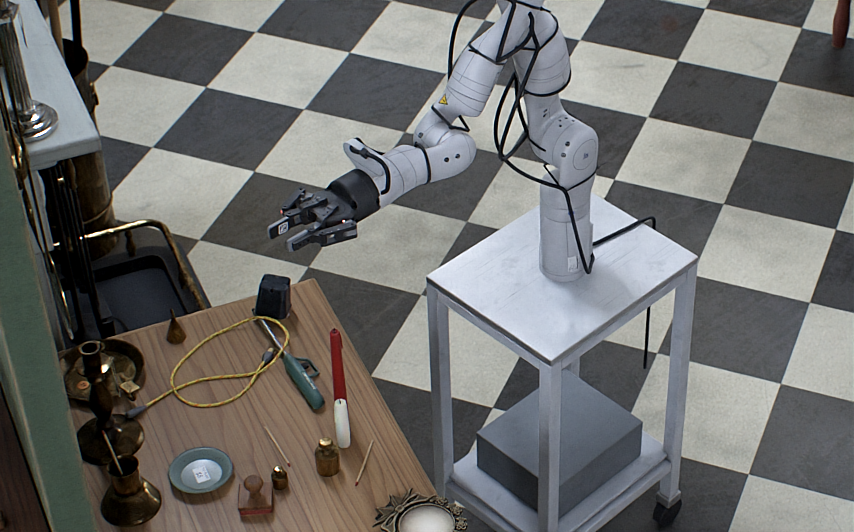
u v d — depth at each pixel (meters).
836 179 4.718
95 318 3.963
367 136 4.791
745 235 4.520
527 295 3.183
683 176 4.703
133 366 2.930
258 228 4.471
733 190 4.664
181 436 2.815
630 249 3.294
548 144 3.033
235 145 4.737
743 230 4.535
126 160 4.669
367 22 5.230
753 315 4.283
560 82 2.910
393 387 4.046
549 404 3.123
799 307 4.312
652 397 4.051
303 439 2.820
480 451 3.528
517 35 2.746
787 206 4.619
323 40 5.147
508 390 4.052
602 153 4.770
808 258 4.458
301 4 5.293
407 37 5.175
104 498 2.683
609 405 3.577
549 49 2.854
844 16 5.141
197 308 4.163
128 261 4.289
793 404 4.050
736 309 4.297
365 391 2.909
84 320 4.141
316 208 2.650
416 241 4.453
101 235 4.217
